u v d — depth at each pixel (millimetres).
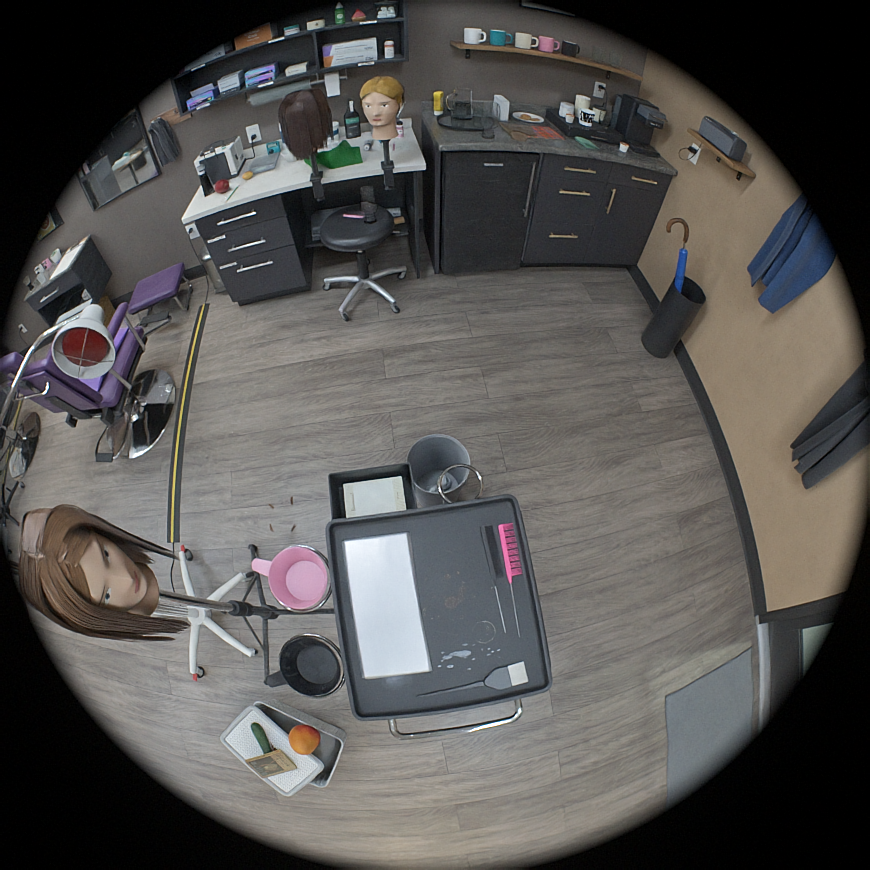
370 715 623
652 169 1482
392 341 2020
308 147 1207
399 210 2149
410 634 702
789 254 886
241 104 1310
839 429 799
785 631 1161
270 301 2169
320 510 1653
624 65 1239
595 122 1513
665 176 1538
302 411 1853
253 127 1470
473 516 806
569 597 1491
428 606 729
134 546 582
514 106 1595
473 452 1765
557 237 1978
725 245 1354
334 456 1757
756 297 1255
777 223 916
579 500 1668
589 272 2279
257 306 2157
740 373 1491
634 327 2092
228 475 1714
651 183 1597
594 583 1511
